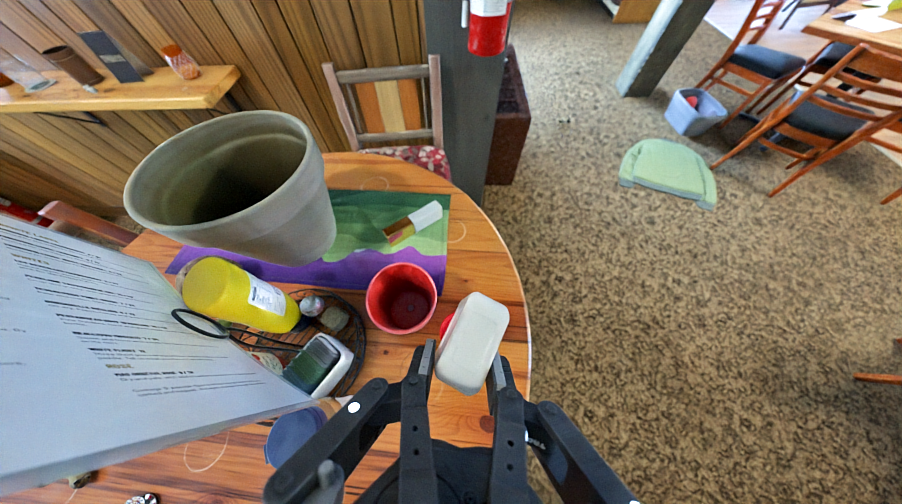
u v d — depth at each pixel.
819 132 1.496
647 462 1.088
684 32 2.056
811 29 1.562
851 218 1.679
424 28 0.850
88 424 0.092
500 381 0.133
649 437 1.131
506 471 0.084
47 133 1.312
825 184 1.839
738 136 2.154
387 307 0.415
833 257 1.541
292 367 0.329
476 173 1.427
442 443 0.098
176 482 0.326
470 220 0.527
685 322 1.382
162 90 0.887
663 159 2.025
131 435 0.096
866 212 1.698
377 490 0.081
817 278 1.477
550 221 1.777
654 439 1.127
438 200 0.557
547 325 1.406
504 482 0.080
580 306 1.454
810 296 1.424
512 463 0.086
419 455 0.087
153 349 0.160
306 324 0.413
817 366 1.245
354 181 0.603
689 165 1.967
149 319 0.192
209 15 0.844
